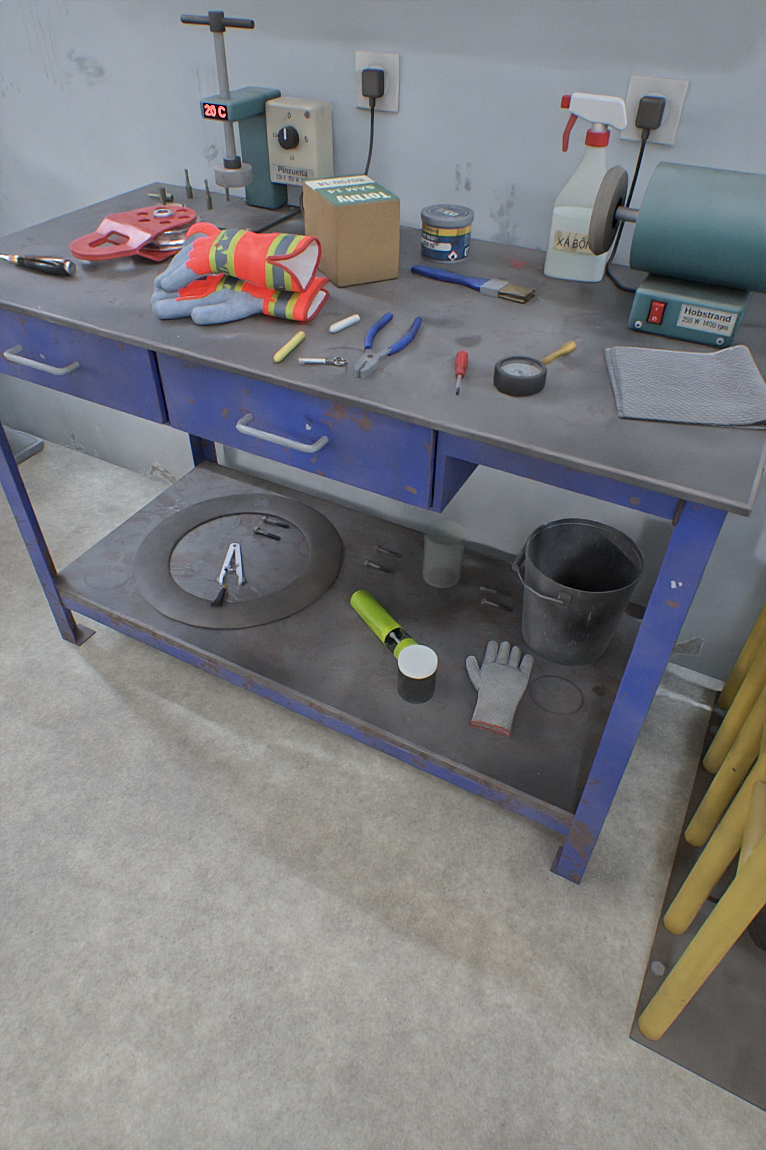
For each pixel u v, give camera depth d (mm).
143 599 1624
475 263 1255
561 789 1283
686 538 825
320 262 1210
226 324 1064
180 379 1048
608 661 1503
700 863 1144
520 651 1502
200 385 1036
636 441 841
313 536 1777
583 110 1061
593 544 1514
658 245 981
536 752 1339
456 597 1638
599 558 1522
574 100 1057
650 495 820
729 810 1053
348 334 1043
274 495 1905
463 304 1125
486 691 1413
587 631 1412
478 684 1429
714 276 983
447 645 1531
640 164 1157
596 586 1557
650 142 1146
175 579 1673
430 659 1379
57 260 1174
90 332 1062
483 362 983
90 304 1113
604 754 1100
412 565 1716
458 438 897
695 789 1482
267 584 1664
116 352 1079
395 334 1045
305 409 970
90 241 1223
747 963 1238
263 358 986
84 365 1130
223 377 1006
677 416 873
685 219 950
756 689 1335
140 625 1566
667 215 957
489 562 1726
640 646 947
